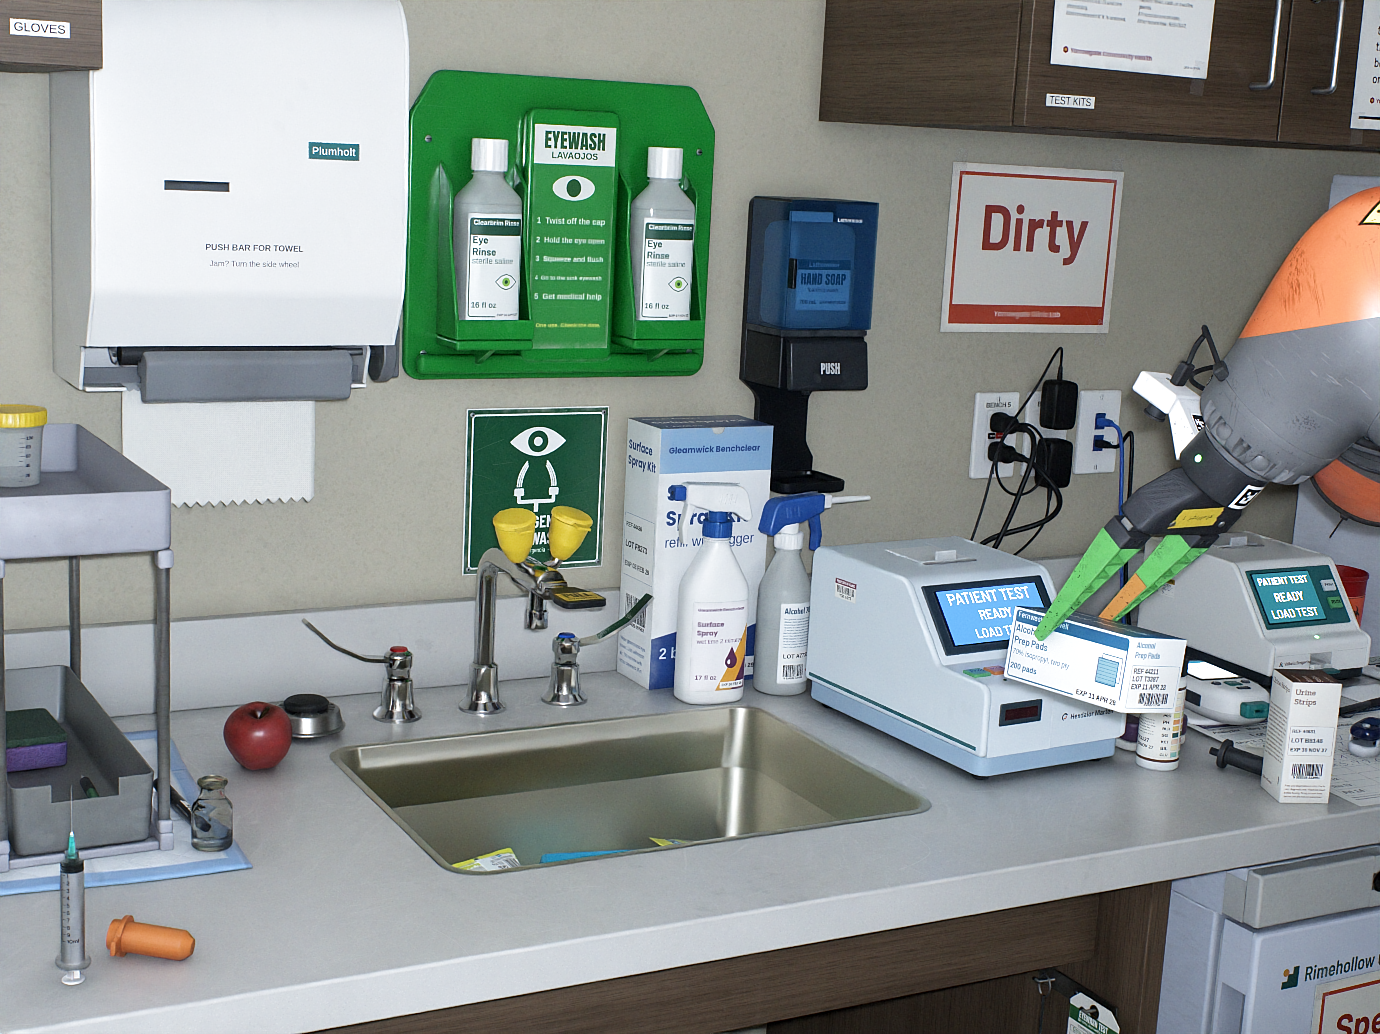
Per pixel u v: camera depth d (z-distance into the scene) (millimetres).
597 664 2310
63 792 1770
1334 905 2047
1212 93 2097
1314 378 1268
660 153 2181
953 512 2545
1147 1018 1906
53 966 1443
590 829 2139
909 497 2506
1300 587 2438
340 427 2123
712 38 2246
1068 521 2641
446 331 2112
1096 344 2604
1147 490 1362
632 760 2145
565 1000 1668
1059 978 2004
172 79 1744
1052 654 1447
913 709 2050
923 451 2503
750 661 2310
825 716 2181
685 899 1633
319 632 2030
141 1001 1394
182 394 1809
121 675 2040
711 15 2239
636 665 2274
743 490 2182
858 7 2244
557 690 2174
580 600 1890
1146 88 2053
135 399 1902
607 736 2123
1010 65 2000
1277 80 2138
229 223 1789
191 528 2066
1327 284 1252
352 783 1878
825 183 2355
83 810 1635
